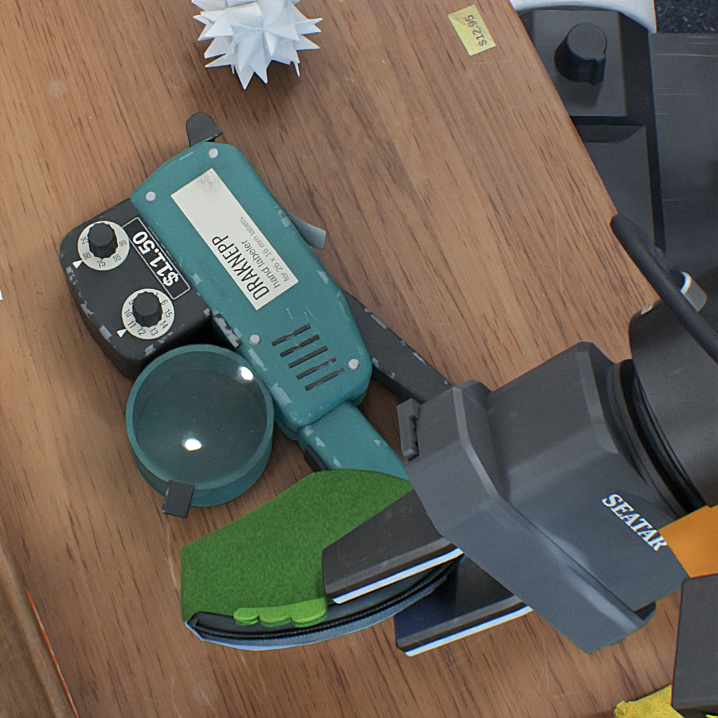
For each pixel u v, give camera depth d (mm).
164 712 763
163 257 791
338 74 868
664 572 558
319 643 772
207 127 813
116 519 793
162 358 777
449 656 770
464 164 850
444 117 859
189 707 764
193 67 870
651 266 481
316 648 772
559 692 763
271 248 789
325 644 772
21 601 736
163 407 804
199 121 814
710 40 1570
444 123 858
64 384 815
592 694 763
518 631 773
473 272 831
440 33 875
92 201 846
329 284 784
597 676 766
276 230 793
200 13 880
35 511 795
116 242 785
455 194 845
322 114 860
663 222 1501
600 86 1509
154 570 785
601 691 763
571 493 531
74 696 766
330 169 850
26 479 800
